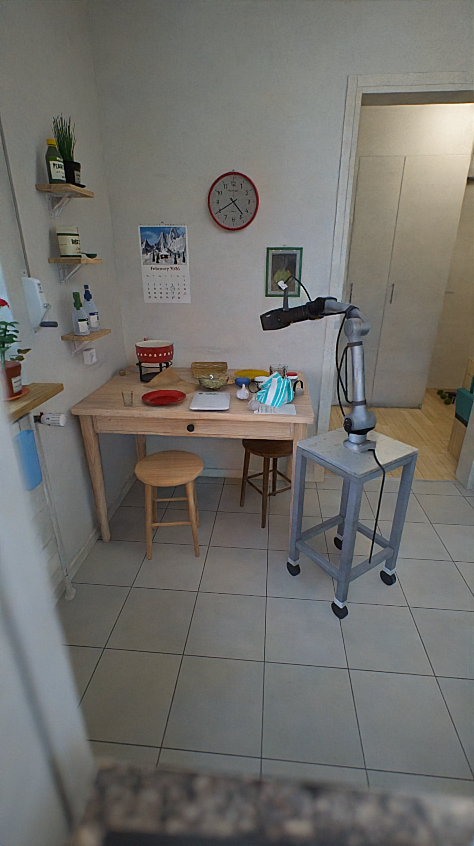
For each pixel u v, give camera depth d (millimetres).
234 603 1668
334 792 350
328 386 2331
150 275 2184
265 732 1213
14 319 1349
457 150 3034
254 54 1782
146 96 1877
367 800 345
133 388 1970
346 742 1189
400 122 2998
